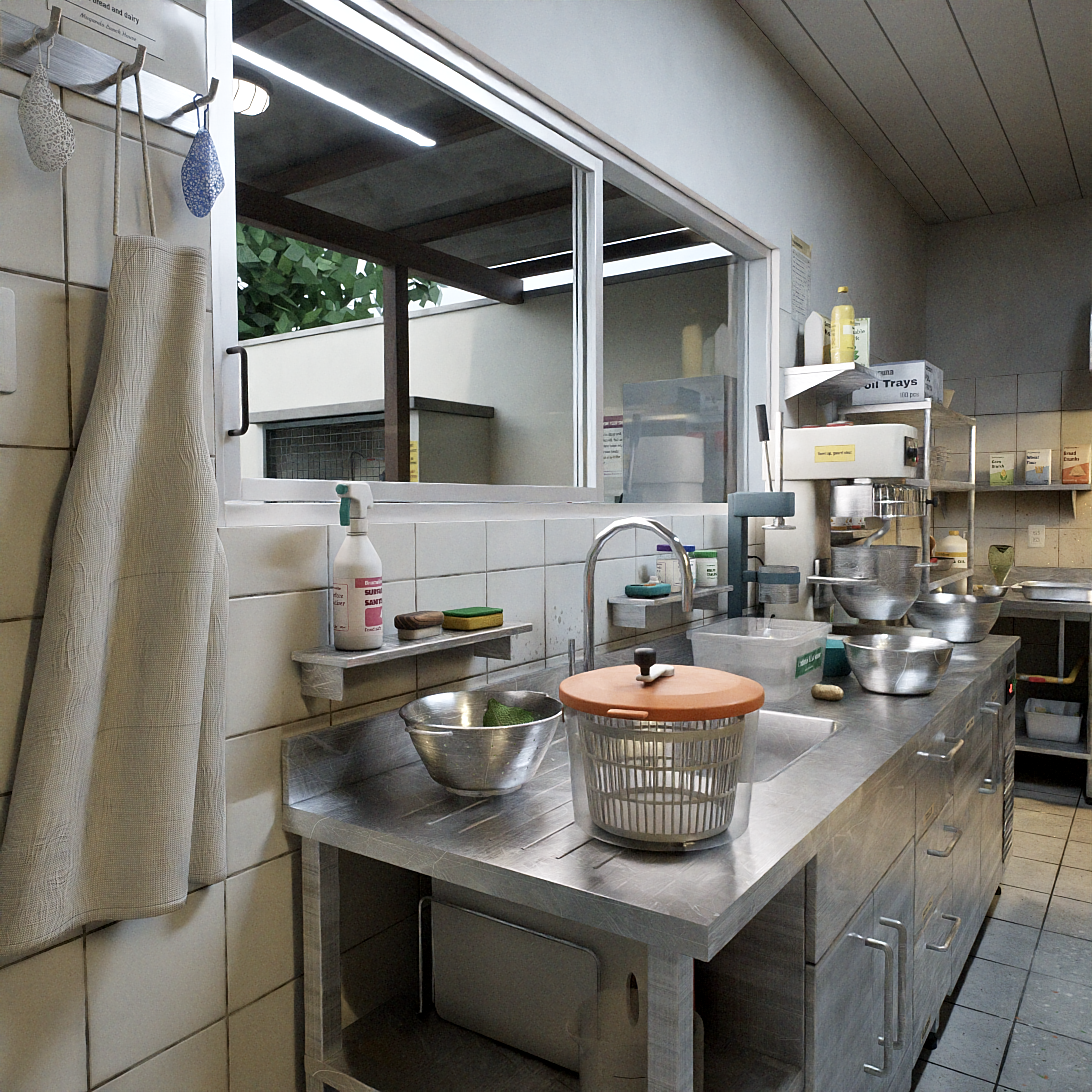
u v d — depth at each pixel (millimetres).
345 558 1343
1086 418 4448
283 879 1352
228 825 1270
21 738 1037
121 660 1072
